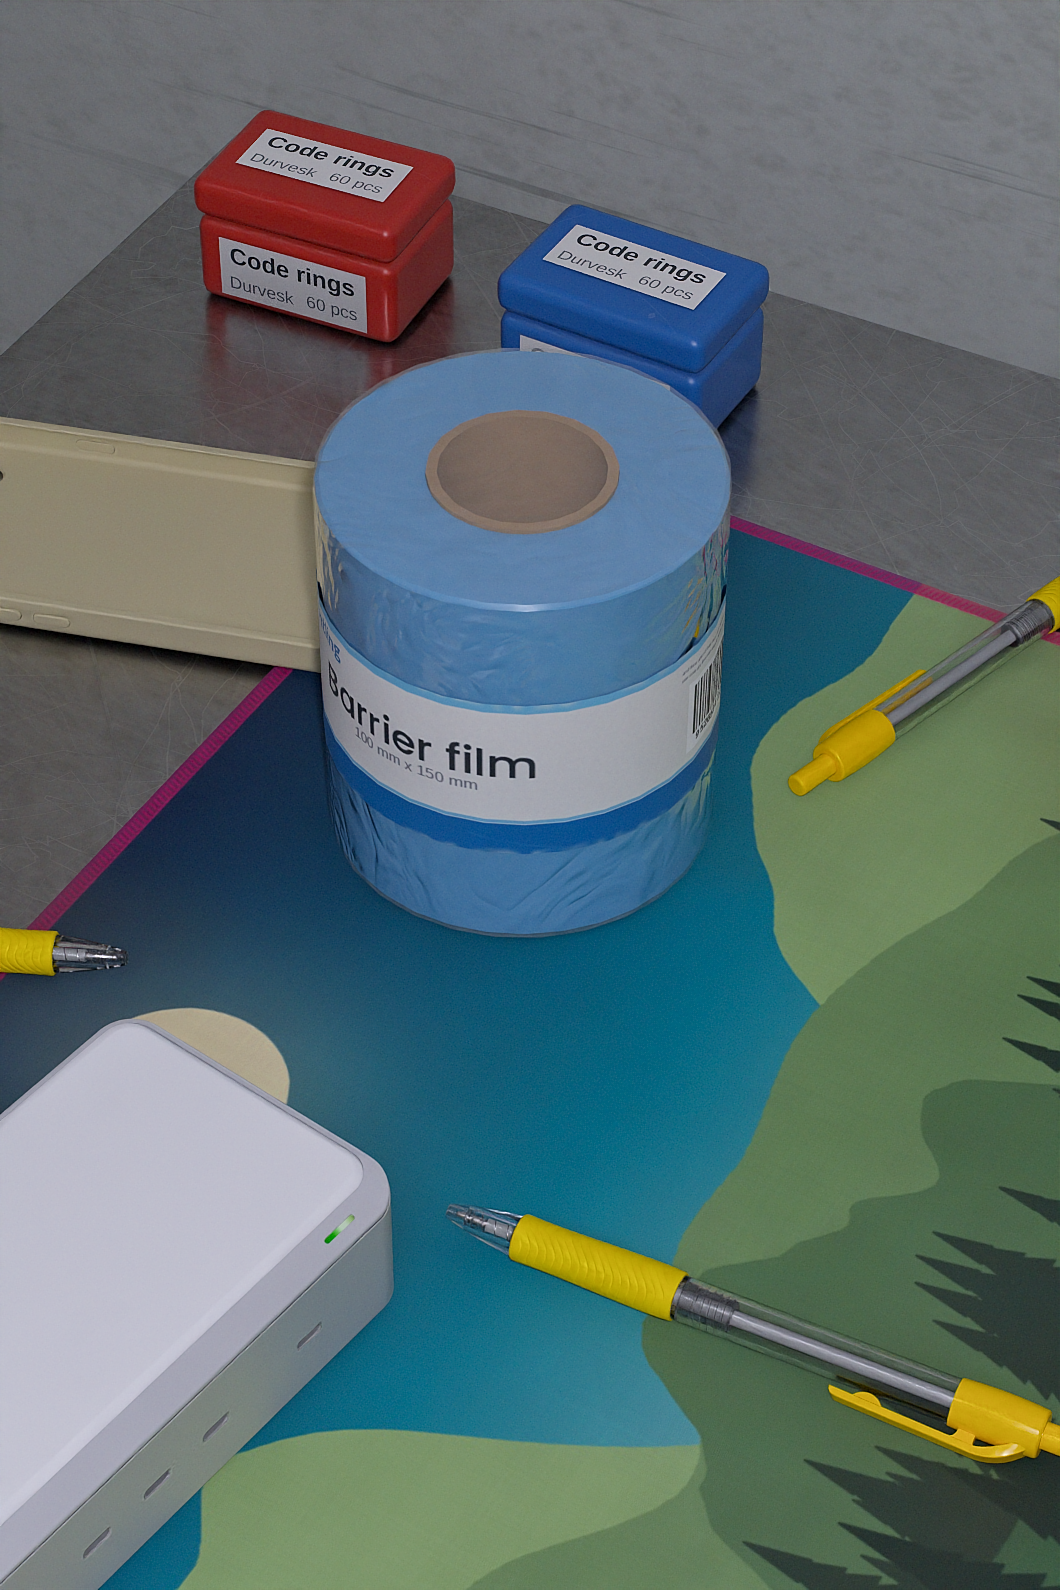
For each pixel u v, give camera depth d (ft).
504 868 2.571
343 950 2.618
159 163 3.652
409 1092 2.515
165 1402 2.172
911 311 3.298
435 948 2.620
